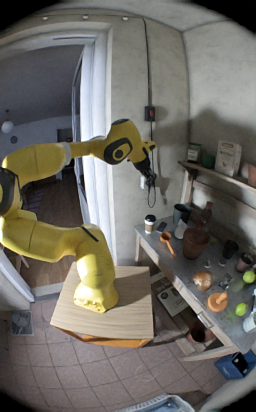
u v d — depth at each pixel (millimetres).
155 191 911
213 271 541
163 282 1088
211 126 624
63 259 1662
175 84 582
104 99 591
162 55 438
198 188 832
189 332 602
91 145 482
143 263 1257
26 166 287
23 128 3423
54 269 1500
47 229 328
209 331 593
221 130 574
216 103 517
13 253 1627
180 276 544
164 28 268
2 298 749
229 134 537
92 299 500
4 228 258
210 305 382
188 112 718
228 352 234
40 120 3588
